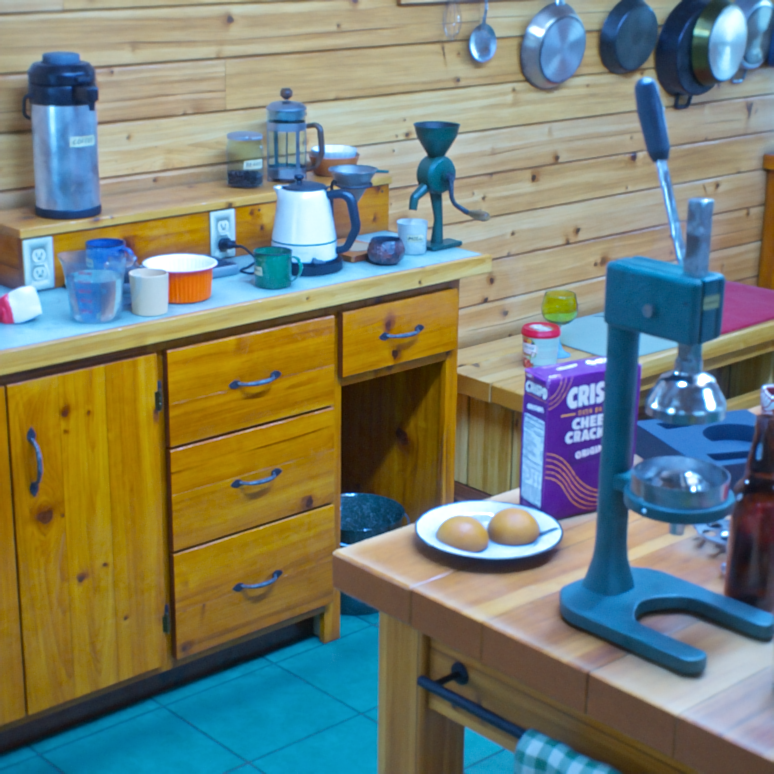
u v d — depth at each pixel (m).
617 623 1.854
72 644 3.270
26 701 3.230
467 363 4.496
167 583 3.431
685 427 2.455
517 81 4.588
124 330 3.155
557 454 2.181
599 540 1.928
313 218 3.574
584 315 5.045
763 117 5.450
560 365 2.204
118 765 3.270
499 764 3.293
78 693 3.311
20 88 3.515
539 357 4.427
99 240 3.462
